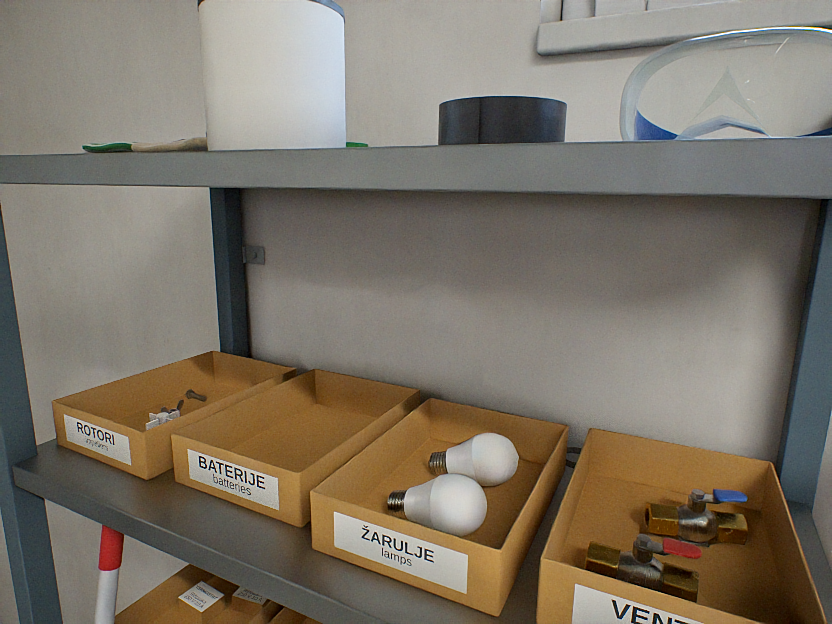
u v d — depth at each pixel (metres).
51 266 1.235
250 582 0.489
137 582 1.318
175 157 0.432
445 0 0.717
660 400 0.688
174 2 0.927
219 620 0.876
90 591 1.429
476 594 0.435
